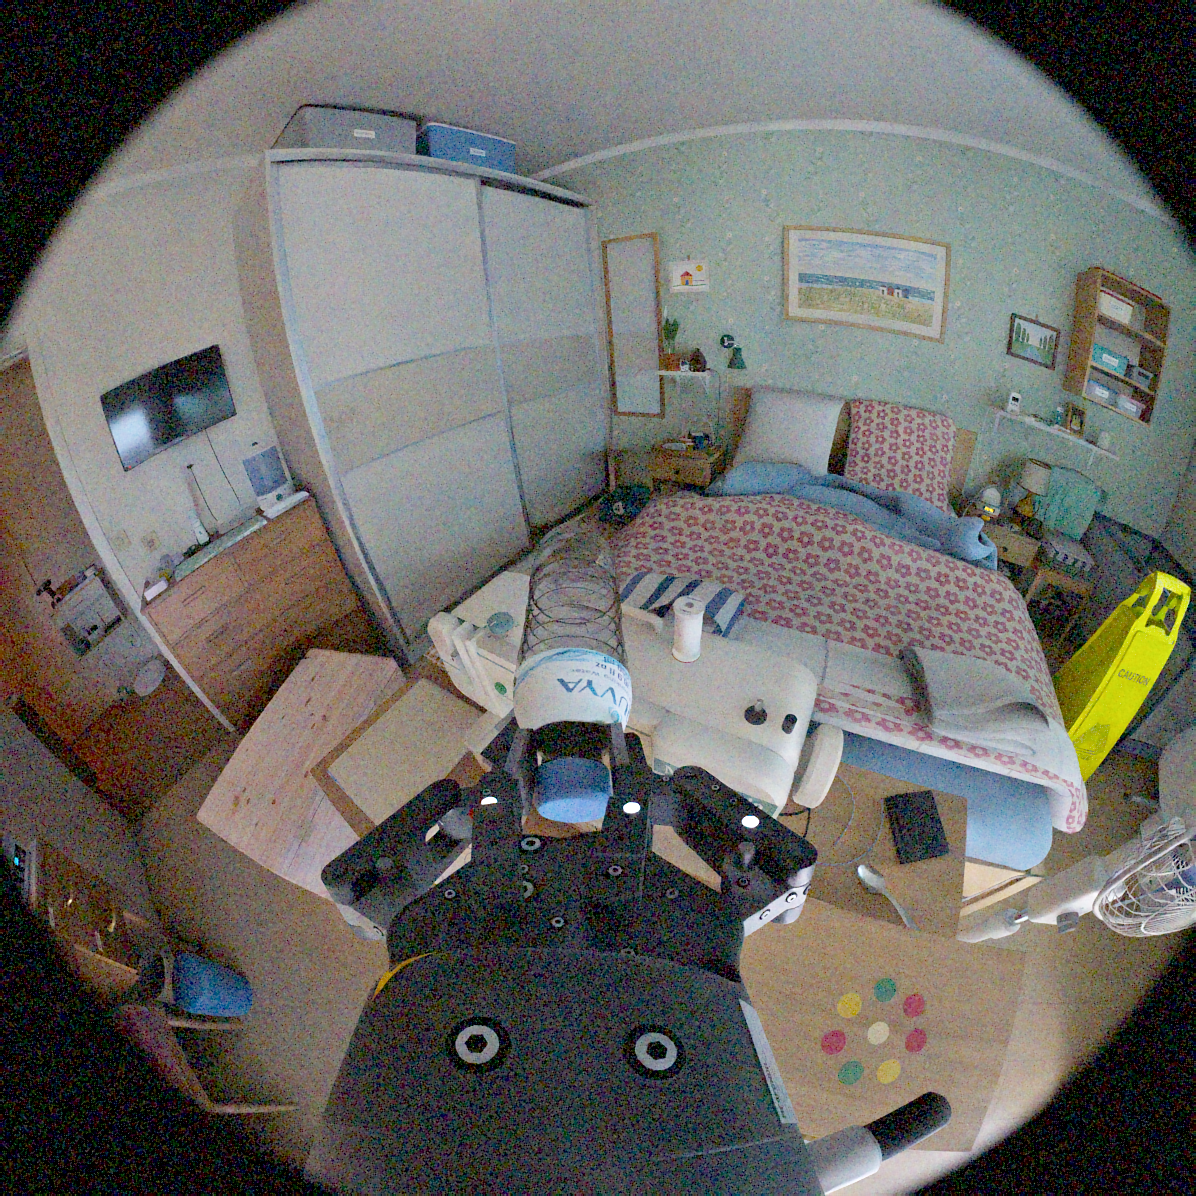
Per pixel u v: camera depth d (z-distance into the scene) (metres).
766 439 1.936
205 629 0.953
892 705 0.659
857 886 0.357
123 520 0.784
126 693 1.430
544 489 2.394
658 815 0.122
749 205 1.460
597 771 0.155
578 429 2.513
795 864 0.077
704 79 0.777
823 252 1.441
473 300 1.466
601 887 0.070
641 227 1.801
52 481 0.773
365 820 0.464
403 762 0.549
